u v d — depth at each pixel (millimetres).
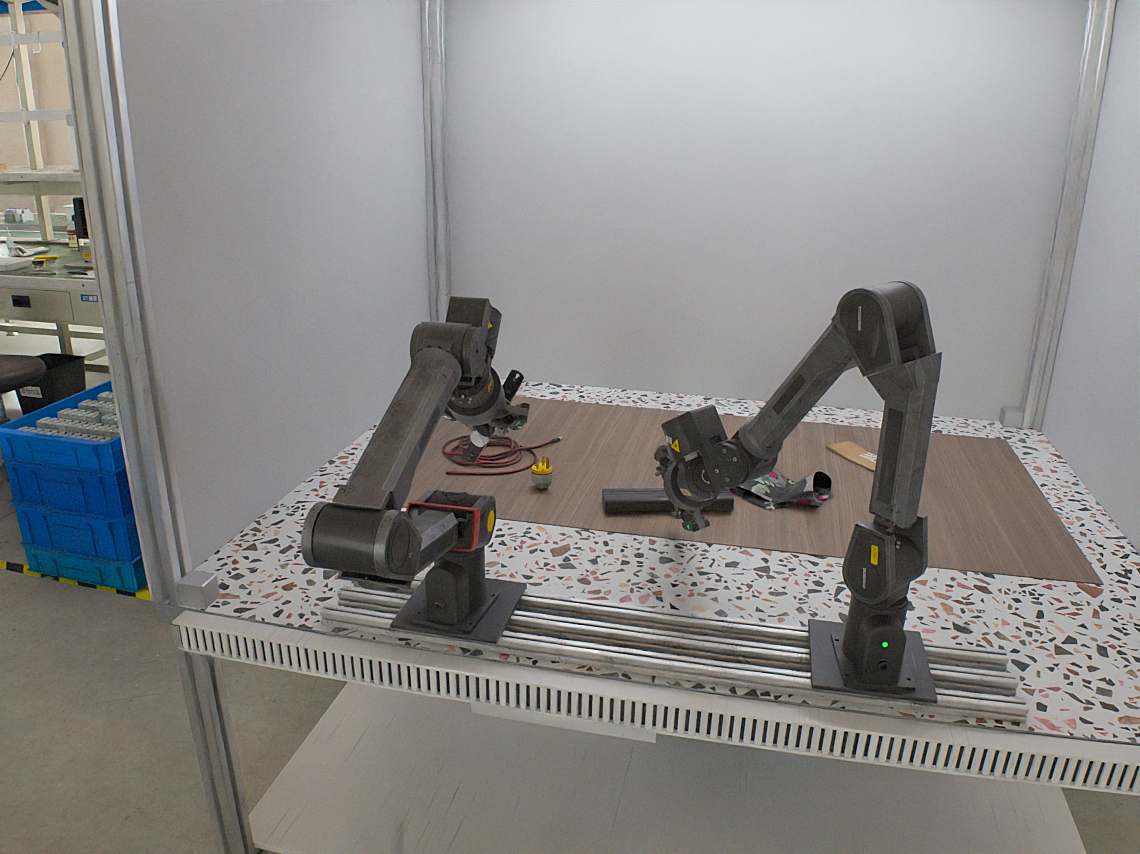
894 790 1454
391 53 1685
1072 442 1611
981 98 1654
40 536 2470
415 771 1492
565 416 1838
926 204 1744
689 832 1370
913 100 1684
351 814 1392
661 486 1505
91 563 2414
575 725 1599
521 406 1145
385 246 1751
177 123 1086
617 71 1793
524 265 1981
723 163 1808
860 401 1911
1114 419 1424
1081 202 1638
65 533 2437
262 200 1299
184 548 1123
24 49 3594
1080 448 1567
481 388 1025
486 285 2017
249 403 1318
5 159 7497
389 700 1675
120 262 964
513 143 1893
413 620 1053
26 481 2410
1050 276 1699
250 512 1346
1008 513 1415
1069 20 1571
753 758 1534
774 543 1311
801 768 1509
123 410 1033
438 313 2034
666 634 1050
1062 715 929
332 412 1591
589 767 1510
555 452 1646
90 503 2369
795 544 1309
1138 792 868
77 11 879
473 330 947
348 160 1558
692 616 1088
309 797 1425
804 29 1686
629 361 2001
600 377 2030
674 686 987
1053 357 1748
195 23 1096
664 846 1342
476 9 1813
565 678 1001
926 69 1659
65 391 3604
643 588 1188
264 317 1337
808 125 1745
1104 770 869
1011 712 917
